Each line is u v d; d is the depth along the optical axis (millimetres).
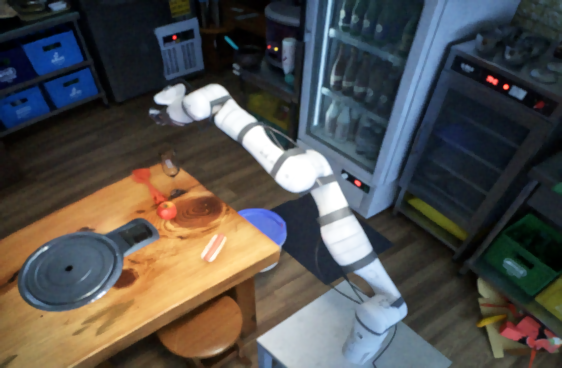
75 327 1147
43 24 2131
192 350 1417
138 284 1217
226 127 822
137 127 2759
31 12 2179
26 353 1107
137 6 2333
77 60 2445
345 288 1318
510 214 1567
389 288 912
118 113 2866
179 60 2848
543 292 1777
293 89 1980
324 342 1225
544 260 1699
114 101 2961
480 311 2000
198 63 2966
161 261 1258
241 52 2052
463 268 2018
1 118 2466
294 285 2065
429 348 1216
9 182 2443
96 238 1307
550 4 1283
